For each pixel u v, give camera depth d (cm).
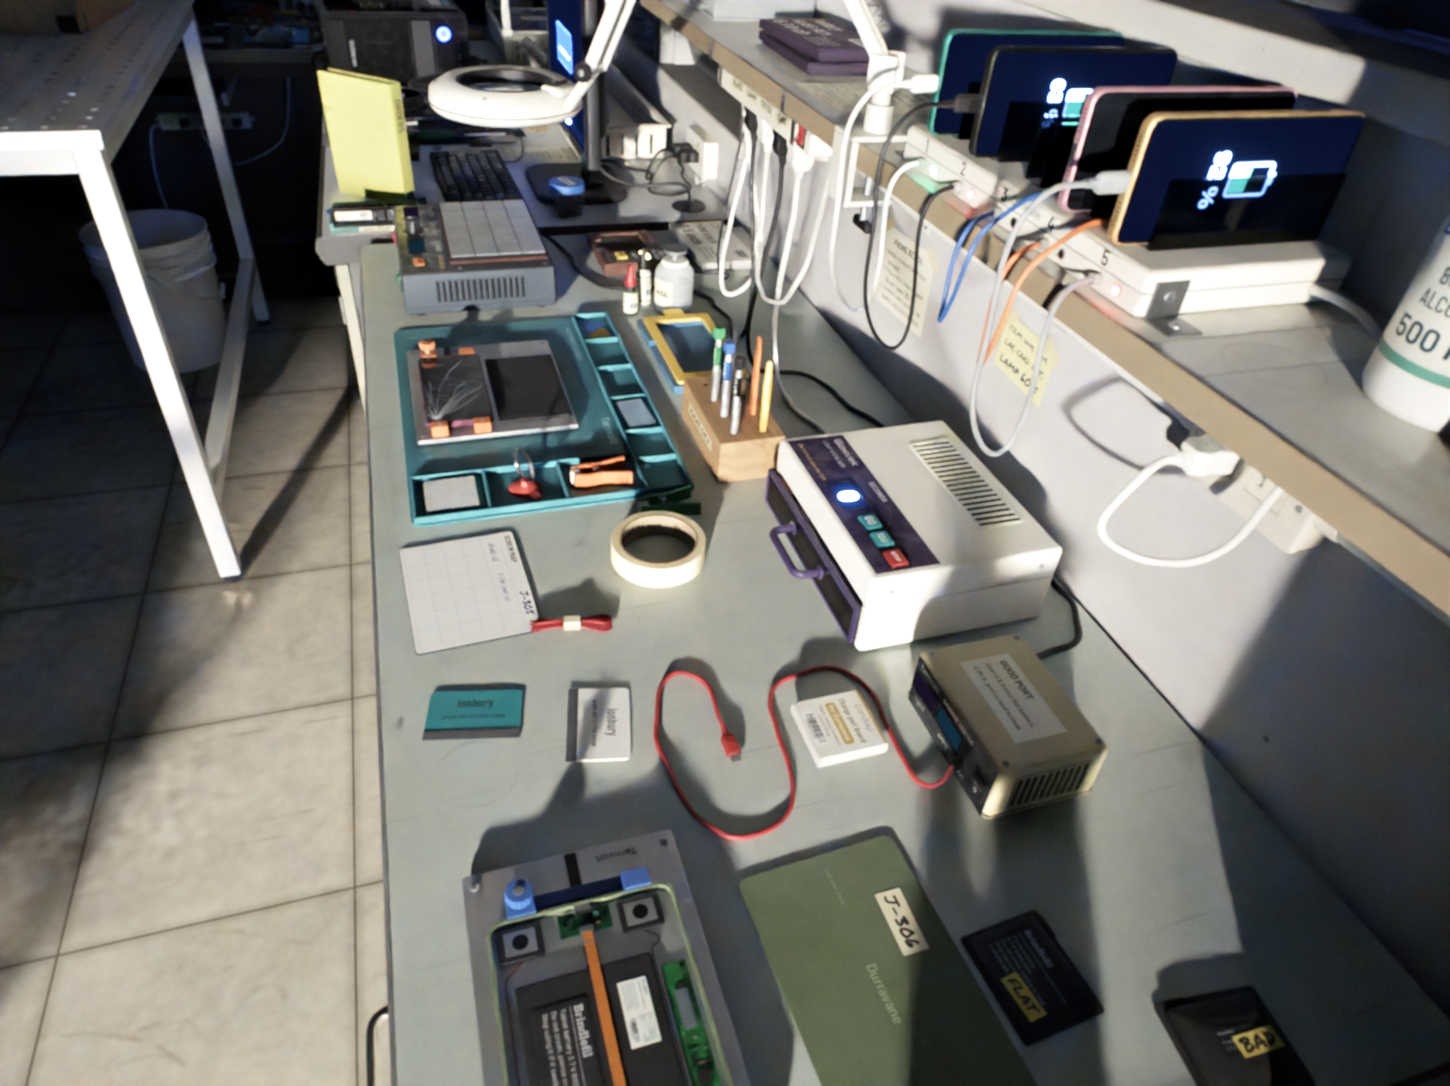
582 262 150.7
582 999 56.6
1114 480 85.2
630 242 155.0
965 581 82.3
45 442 231.9
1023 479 98.5
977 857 68.2
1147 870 68.3
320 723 168.8
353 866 147.1
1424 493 42.0
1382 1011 61.1
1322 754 68.1
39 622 183.8
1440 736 59.6
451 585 87.4
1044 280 59.9
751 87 103.4
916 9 105.6
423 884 63.7
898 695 80.4
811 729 74.8
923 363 115.0
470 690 77.6
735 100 185.6
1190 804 73.3
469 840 66.6
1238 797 74.1
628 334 131.4
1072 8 80.0
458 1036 56.1
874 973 60.7
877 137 81.3
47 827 148.9
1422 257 56.5
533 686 78.5
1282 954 63.8
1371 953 64.3
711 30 118.2
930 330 112.4
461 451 105.0
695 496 101.6
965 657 75.8
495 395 112.9
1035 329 93.1
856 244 127.8
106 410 245.1
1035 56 65.3
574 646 82.5
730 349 99.7
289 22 290.2
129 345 258.4
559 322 132.3
